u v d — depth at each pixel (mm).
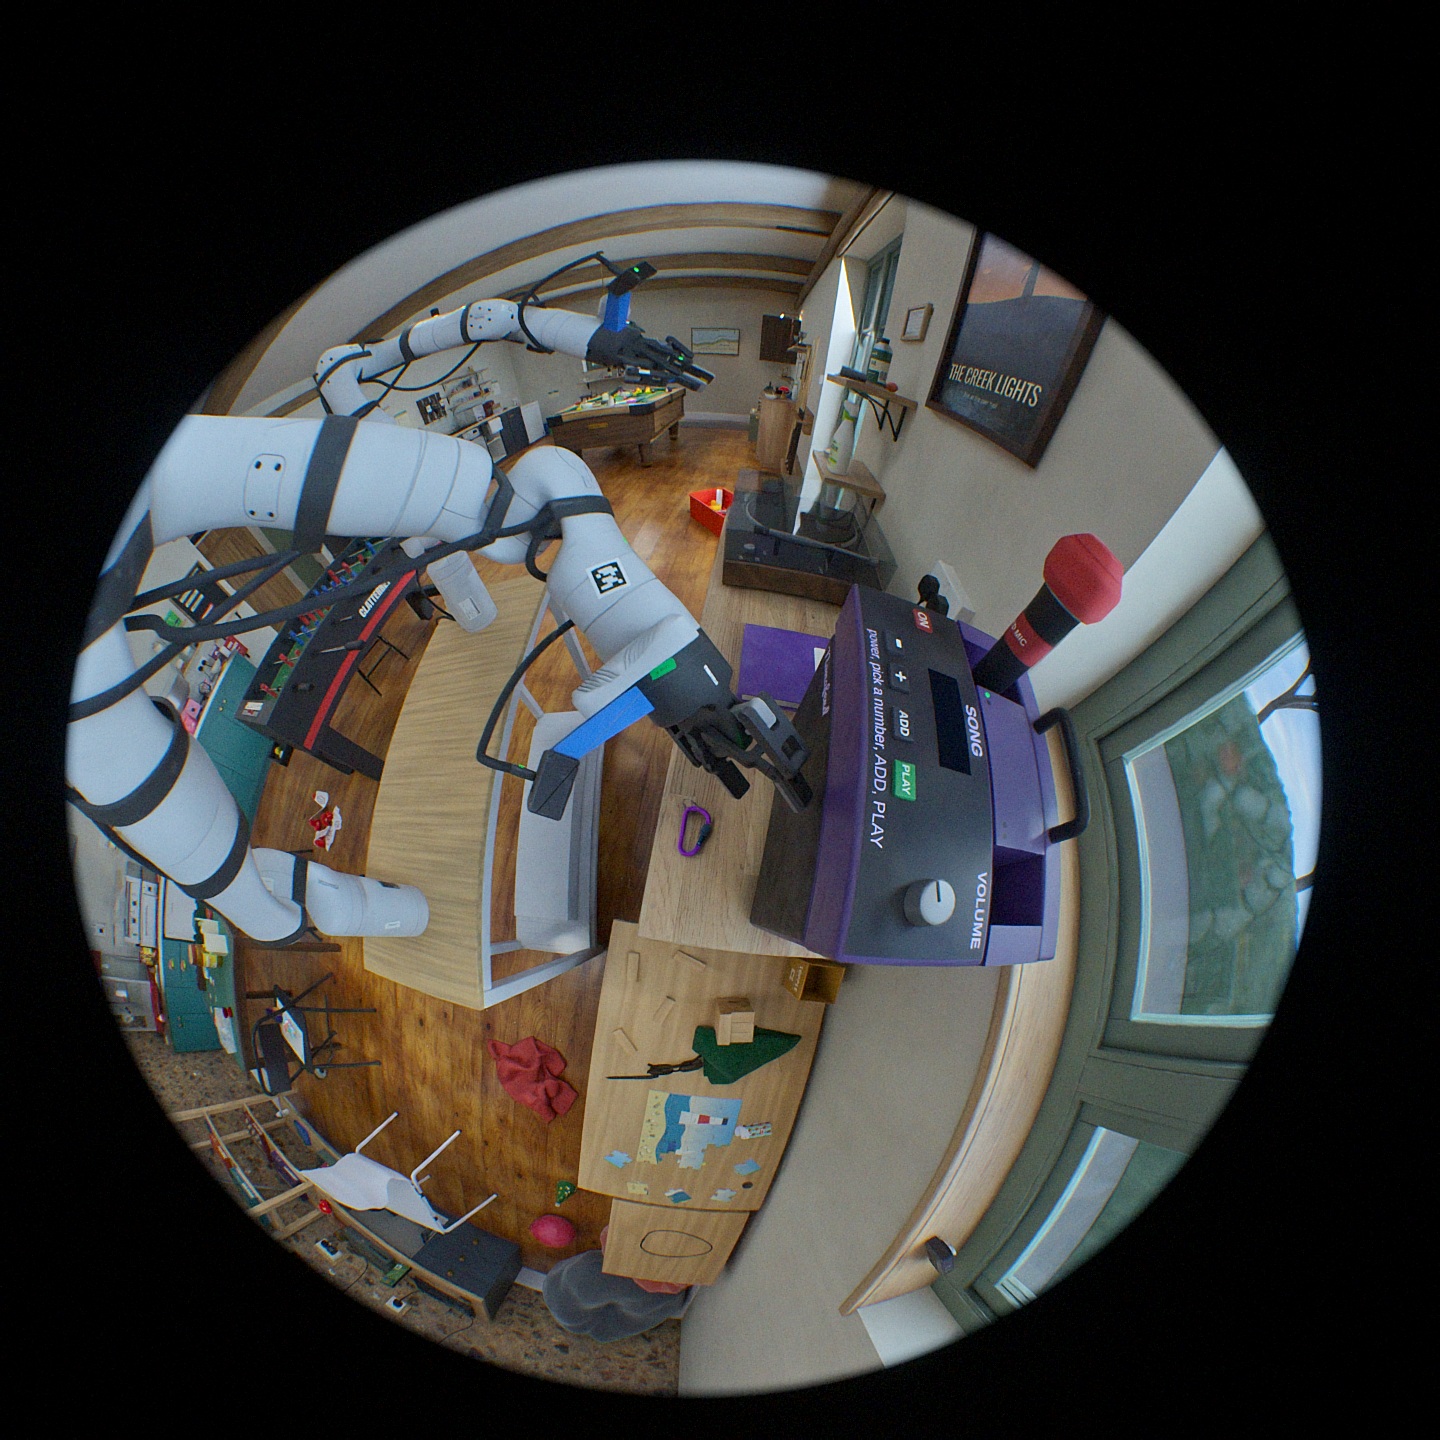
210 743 757
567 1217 600
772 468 2654
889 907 161
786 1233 291
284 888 175
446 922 437
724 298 1351
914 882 165
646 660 185
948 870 167
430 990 392
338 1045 807
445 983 400
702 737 270
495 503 147
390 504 87
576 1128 868
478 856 477
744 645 595
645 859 1300
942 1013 346
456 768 530
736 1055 629
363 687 1667
